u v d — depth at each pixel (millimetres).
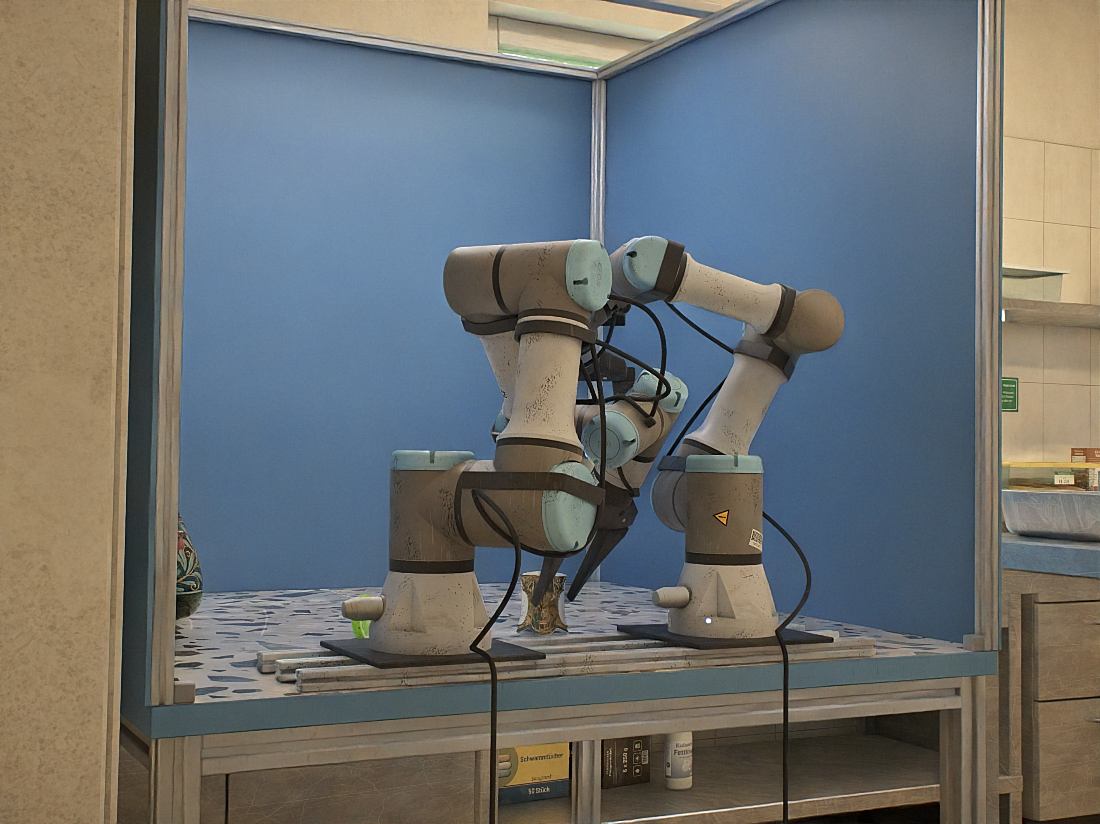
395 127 2485
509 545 1447
